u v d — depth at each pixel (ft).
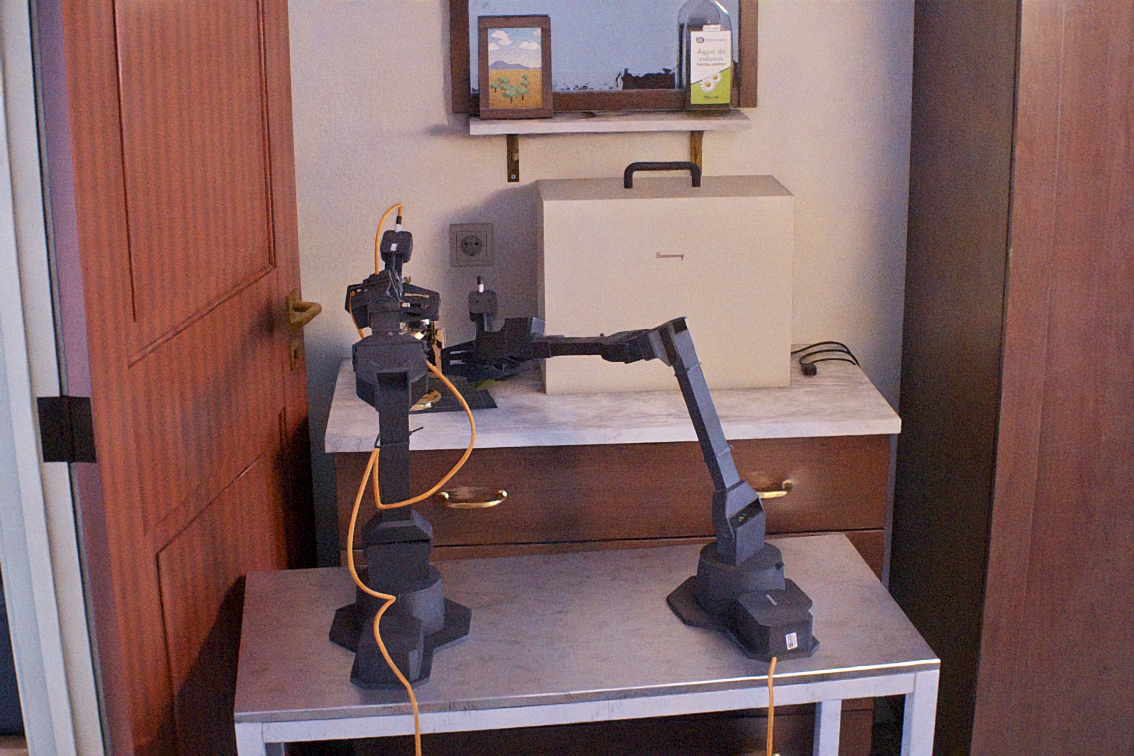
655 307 9.446
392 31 9.800
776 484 9.166
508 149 10.041
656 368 9.553
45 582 7.136
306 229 10.115
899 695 10.819
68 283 6.777
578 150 10.088
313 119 9.921
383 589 7.822
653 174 10.163
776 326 9.534
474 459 9.003
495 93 9.719
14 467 7.010
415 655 7.430
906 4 9.954
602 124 9.620
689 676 7.525
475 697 7.356
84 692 7.344
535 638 7.919
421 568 7.911
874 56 10.037
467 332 10.375
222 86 8.153
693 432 9.005
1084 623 9.096
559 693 7.392
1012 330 8.526
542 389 9.650
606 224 9.284
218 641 8.439
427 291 8.673
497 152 10.058
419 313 8.702
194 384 7.979
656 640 7.883
